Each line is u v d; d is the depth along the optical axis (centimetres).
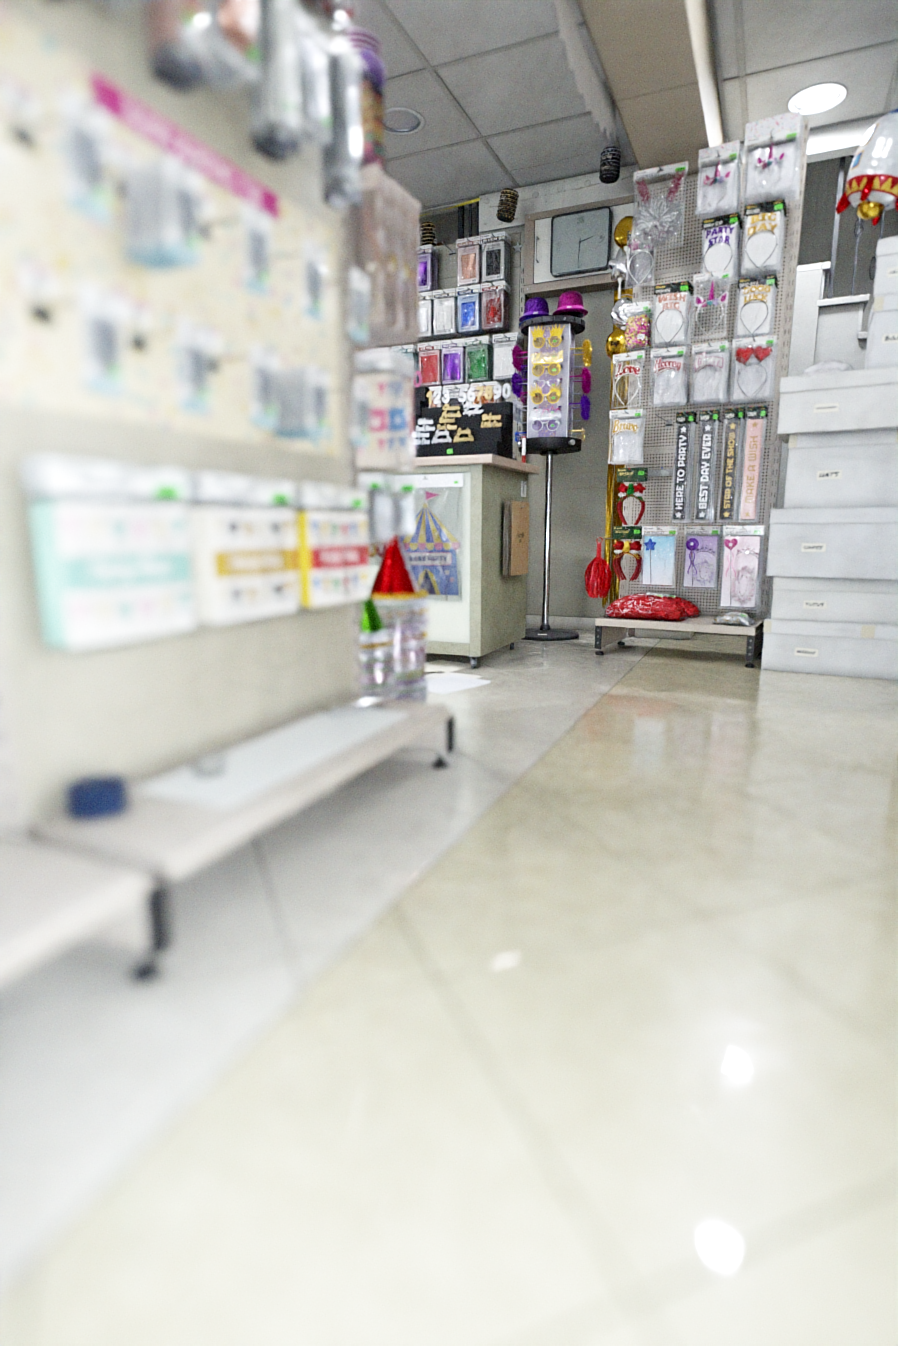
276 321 150.6
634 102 274.2
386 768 184.9
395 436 187.7
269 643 157.0
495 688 278.1
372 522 190.9
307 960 102.4
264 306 146.8
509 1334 54.7
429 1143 71.8
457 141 361.1
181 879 126.3
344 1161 69.8
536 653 356.8
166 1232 62.7
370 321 177.6
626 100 272.9
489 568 314.8
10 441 100.6
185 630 133.9
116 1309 56.5
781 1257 60.5
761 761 189.8
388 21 276.0
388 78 311.2
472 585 308.6
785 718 232.9
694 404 346.8
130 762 124.5
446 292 417.2
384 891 121.9
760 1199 65.7
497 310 406.9
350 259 174.5
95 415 112.7
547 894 120.8
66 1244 61.7
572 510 430.9
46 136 101.9
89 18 106.6
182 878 126.6
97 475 105.1
